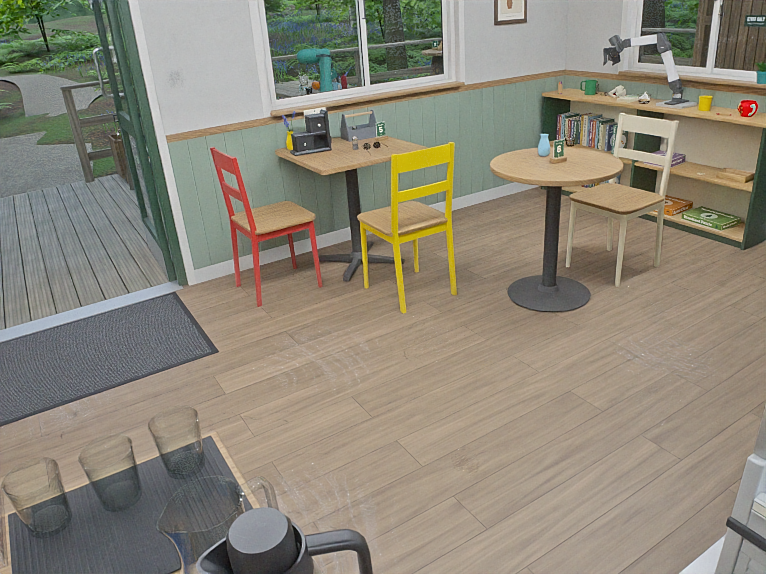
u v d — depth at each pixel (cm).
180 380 282.9
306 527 198.2
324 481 217.1
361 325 319.1
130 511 88.4
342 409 255.0
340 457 228.1
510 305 327.8
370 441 235.3
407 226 319.2
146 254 434.7
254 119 366.8
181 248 369.1
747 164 381.3
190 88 340.7
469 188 476.6
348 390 267.1
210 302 356.2
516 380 265.1
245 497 90.1
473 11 423.7
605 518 192.4
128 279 395.6
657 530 186.2
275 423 249.3
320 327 320.1
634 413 238.7
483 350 289.0
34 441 247.4
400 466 221.6
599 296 329.9
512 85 464.6
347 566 183.2
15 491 220.7
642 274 350.7
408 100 419.5
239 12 340.6
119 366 296.8
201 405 263.9
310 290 361.7
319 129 356.1
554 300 324.0
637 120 341.2
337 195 415.4
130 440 244.8
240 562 52.2
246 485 92.9
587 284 344.0
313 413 253.8
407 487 211.7
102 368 296.2
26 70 1760.4
